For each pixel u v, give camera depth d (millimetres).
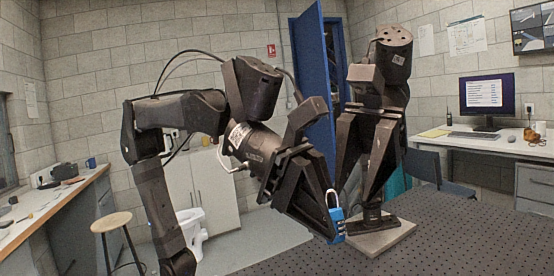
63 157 2413
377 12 3308
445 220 801
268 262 784
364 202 342
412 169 1784
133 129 507
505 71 1941
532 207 1381
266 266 765
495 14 1933
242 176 3311
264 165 352
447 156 2578
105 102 2595
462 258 605
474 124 2306
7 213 1189
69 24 2373
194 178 2656
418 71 2867
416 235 765
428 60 2713
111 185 2652
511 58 1872
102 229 1537
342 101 4081
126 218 1694
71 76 2419
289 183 328
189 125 414
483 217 751
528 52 1668
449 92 2528
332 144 2884
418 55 2829
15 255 860
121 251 2662
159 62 2829
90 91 2518
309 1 3611
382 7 3209
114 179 2665
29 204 1341
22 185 1711
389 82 395
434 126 2770
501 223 690
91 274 2098
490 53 2046
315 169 360
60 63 2358
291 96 3554
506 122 1996
